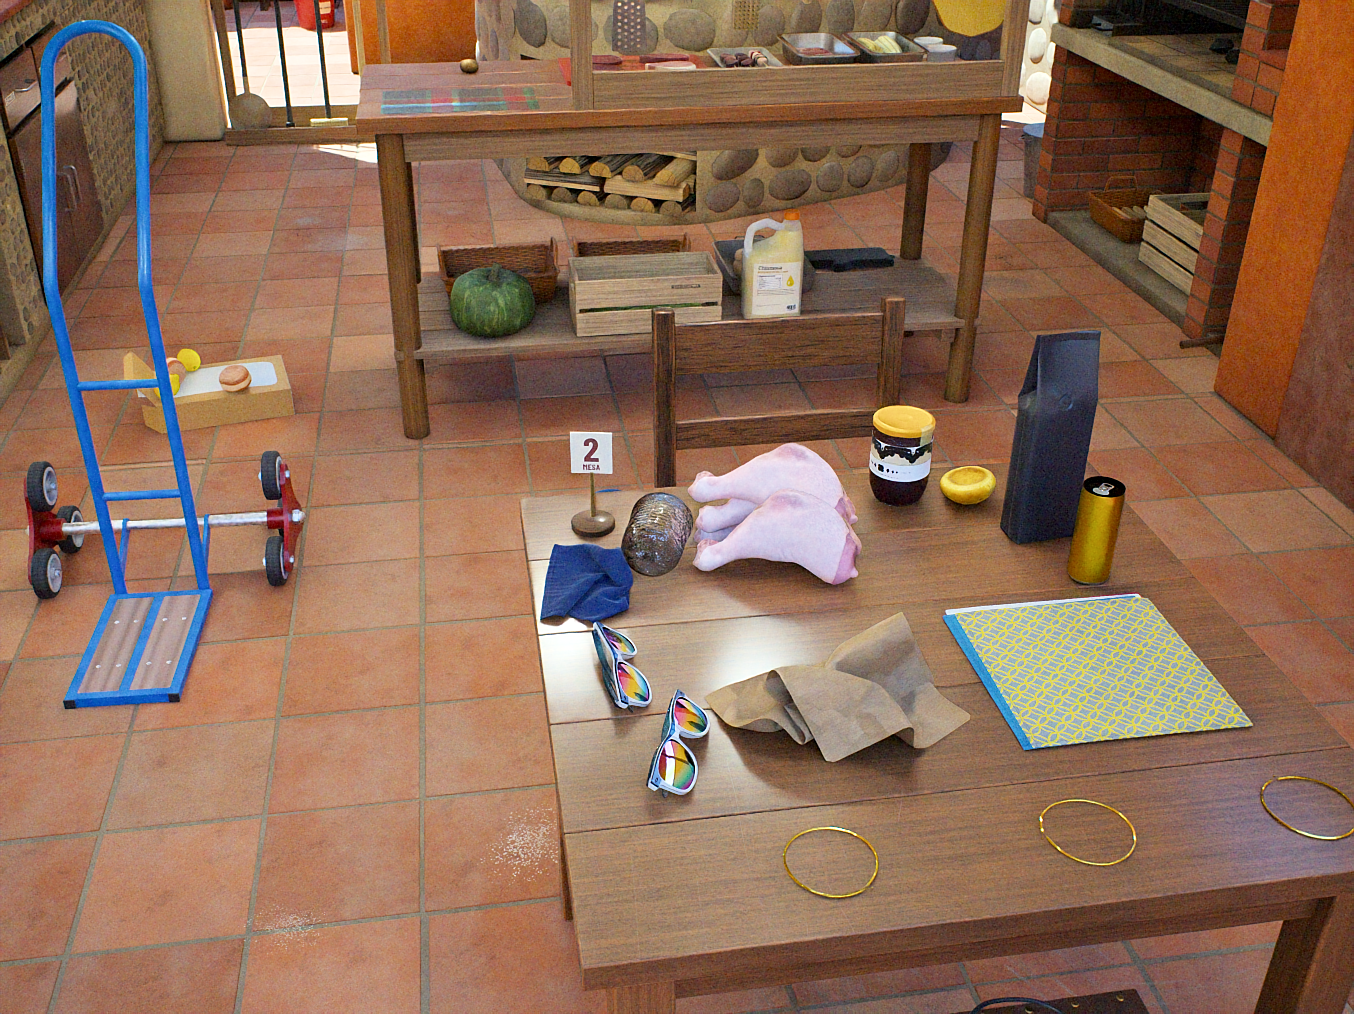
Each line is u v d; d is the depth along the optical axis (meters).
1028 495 1.777
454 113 3.311
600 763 1.420
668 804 1.367
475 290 3.591
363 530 3.290
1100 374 4.133
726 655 1.589
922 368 4.161
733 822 1.345
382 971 2.120
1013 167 6.117
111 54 5.355
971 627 1.635
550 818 2.422
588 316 3.653
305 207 5.526
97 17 5.194
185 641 2.849
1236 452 3.687
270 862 2.322
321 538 3.257
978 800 1.376
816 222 5.402
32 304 4.122
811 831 1.334
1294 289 3.585
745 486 1.759
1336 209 3.391
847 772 1.411
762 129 3.474
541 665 1.571
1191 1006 2.075
